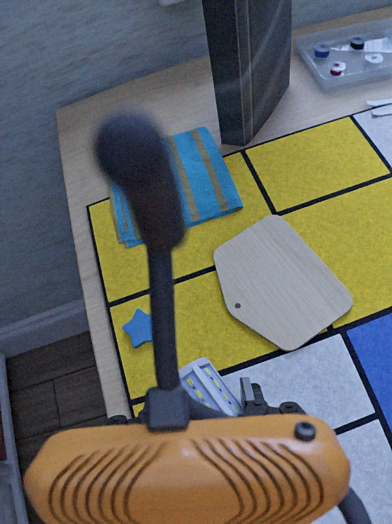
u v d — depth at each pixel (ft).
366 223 1.066
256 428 0.331
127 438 0.334
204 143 1.283
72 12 1.296
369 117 1.229
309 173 1.172
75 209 1.294
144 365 1.009
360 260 1.023
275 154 1.227
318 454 0.296
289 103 1.331
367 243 1.040
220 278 1.057
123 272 1.140
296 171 1.184
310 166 1.183
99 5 1.305
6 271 2.607
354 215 1.084
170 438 0.329
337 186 1.135
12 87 1.484
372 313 0.957
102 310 1.113
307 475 0.291
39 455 0.331
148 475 0.300
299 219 1.110
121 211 1.224
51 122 1.703
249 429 0.330
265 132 1.290
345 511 0.324
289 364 0.943
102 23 1.372
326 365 0.925
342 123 1.237
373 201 1.092
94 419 3.371
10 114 1.592
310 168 1.180
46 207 2.189
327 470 0.290
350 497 0.328
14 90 1.499
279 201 1.148
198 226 1.161
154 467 0.303
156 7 1.377
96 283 1.155
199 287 1.076
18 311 3.150
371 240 1.042
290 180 1.173
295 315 0.975
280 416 0.347
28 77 1.470
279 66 1.195
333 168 1.165
